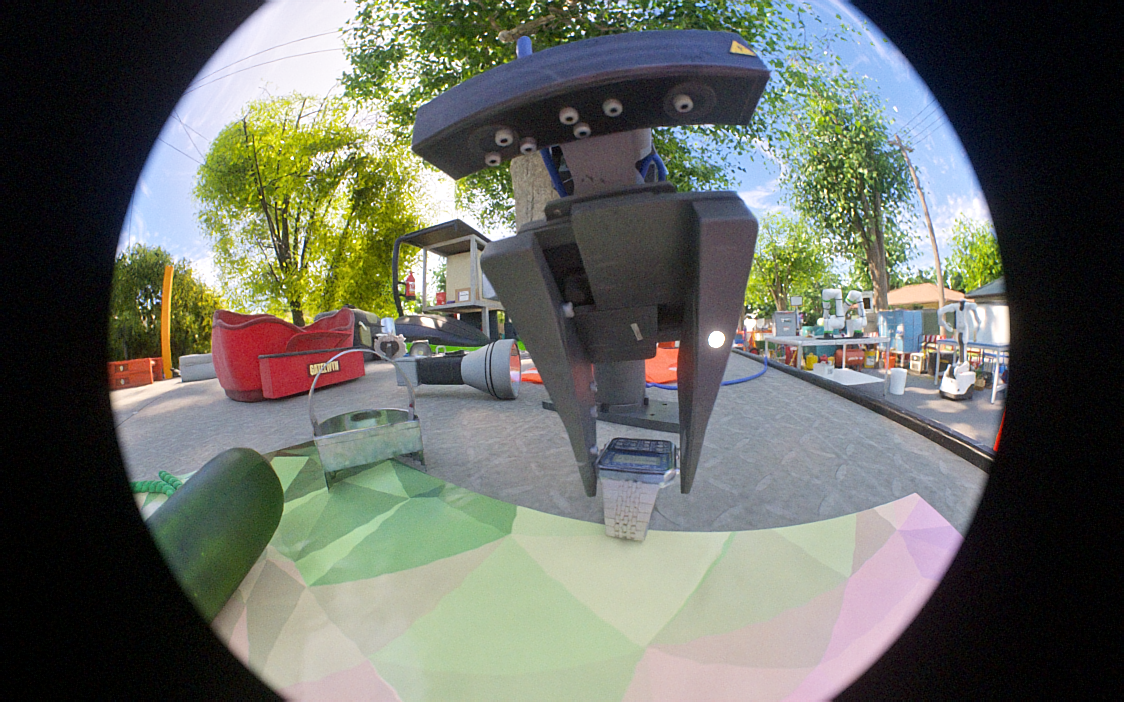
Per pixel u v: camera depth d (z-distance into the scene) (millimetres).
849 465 93
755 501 103
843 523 56
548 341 98
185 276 1143
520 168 6143
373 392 433
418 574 72
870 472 75
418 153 69
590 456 113
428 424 272
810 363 3678
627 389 266
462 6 1952
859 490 69
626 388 266
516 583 75
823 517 68
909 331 2136
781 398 260
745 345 6126
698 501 118
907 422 87
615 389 268
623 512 91
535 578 78
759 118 4368
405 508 118
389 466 165
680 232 78
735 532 85
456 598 63
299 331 359
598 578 77
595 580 76
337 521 90
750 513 95
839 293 2067
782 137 4217
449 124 60
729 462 151
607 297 110
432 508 122
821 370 2735
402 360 387
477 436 242
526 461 190
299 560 53
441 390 460
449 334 2203
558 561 88
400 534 95
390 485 140
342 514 98
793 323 4408
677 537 93
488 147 74
